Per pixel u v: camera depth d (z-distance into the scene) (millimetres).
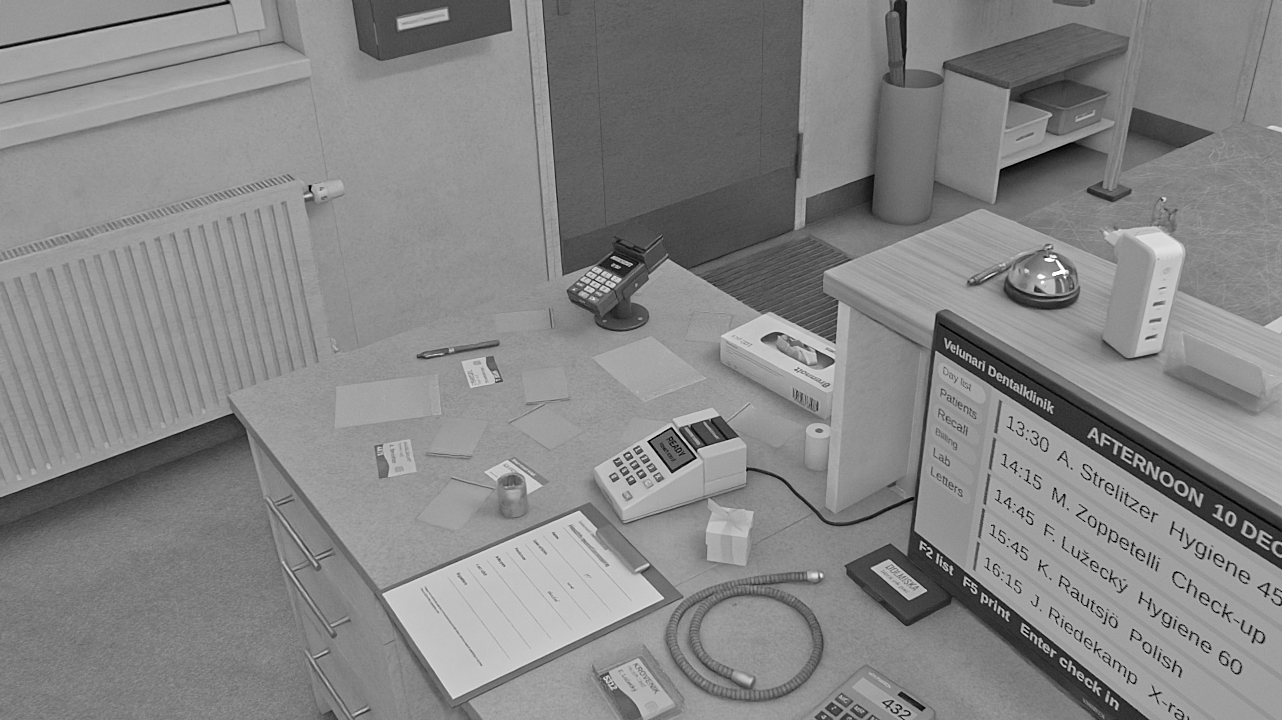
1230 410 1177
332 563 1801
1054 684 1352
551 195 3376
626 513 1606
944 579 1306
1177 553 1002
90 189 2632
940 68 4153
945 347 1186
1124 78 2171
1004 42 4301
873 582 1482
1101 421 1035
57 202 2602
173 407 2873
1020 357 1109
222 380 2921
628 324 2058
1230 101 4324
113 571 2676
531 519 1631
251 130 2794
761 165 3819
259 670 2408
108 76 2678
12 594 2620
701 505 1646
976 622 1439
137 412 2815
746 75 3621
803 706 1338
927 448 1260
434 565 1558
